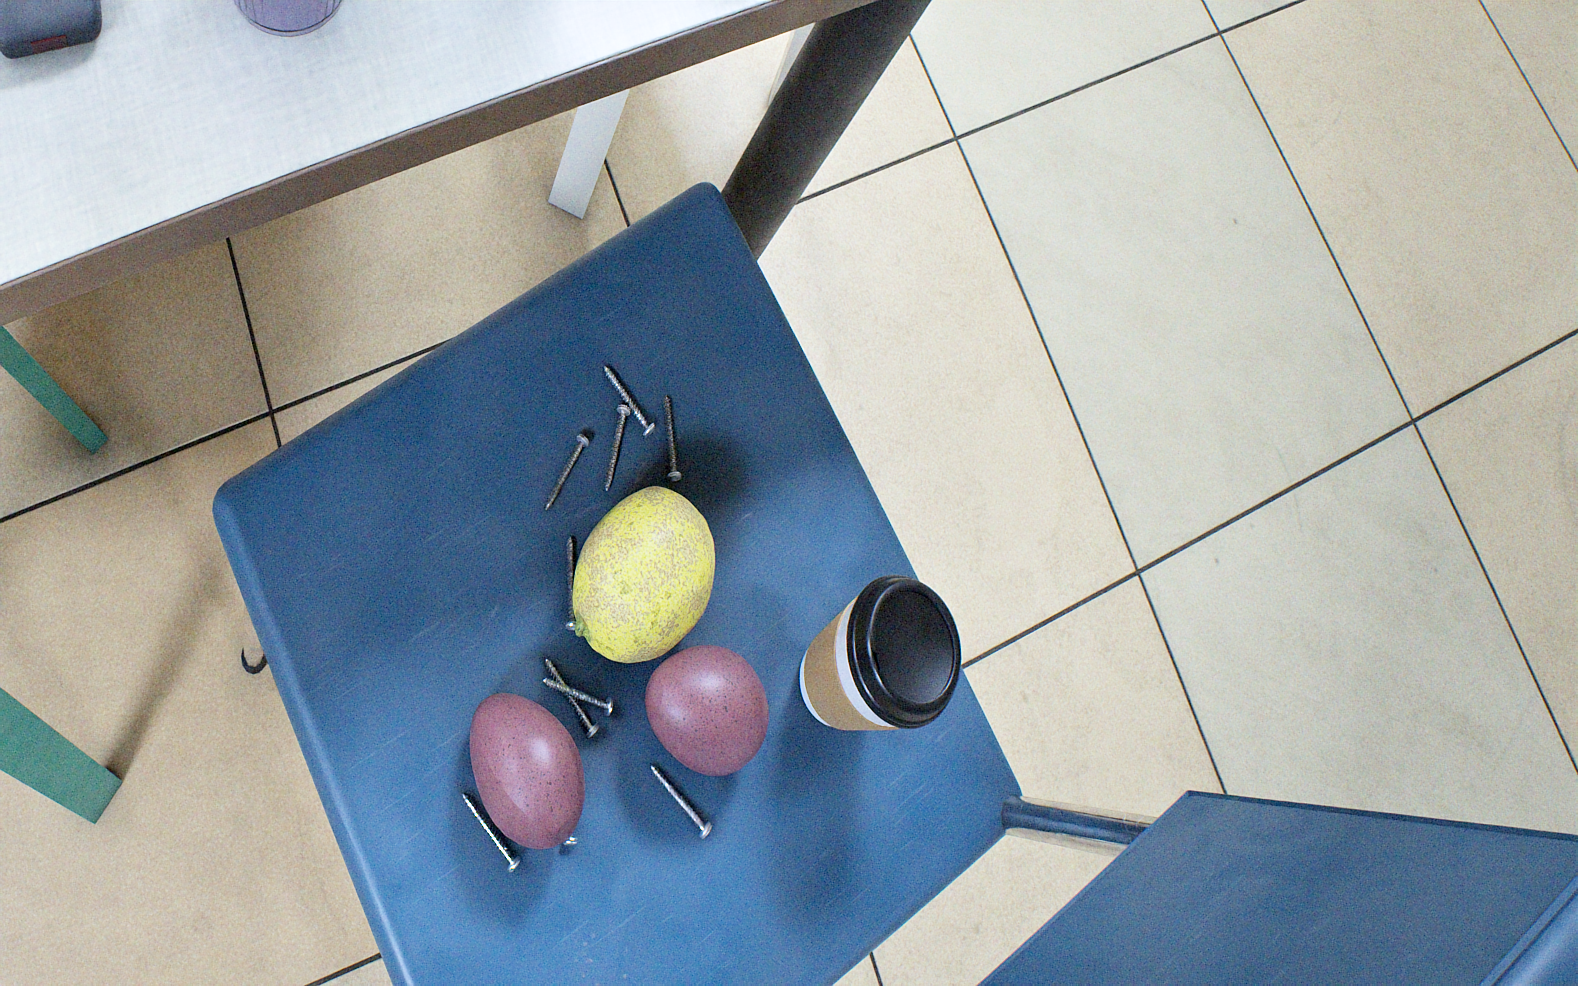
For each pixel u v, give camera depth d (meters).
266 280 1.261
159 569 1.174
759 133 0.920
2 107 0.475
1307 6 1.373
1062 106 1.327
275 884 1.089
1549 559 1.167
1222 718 1.123
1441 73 1.347
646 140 1.309
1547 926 0.318
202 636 1.155
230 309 1.251
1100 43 1.353
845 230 1.279
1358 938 0.363
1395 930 0.355
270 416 1.220
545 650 0.672
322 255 1.269
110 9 0.488
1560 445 1.205
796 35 1.204
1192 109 1.327
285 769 1.119
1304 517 1.183
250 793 1.113
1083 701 1.130
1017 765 1.113
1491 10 1.376
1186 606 1.156
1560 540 1.173
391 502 0.697
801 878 0.635
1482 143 1.318
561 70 0.479
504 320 0.730
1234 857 0.443
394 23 0.485
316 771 0.660
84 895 1.086
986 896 1.078
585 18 0.486
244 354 1.237
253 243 1.273
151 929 1.077
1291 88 1.338
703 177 1.296
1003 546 1.176
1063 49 1.349
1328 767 1.107
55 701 1.137
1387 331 1.245
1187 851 0.467
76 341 1.241
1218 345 1.240
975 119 1.320
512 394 0.716
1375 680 1.131
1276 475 1.196
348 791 0.651
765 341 0.726
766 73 1.335
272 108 0.474
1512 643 1.141
